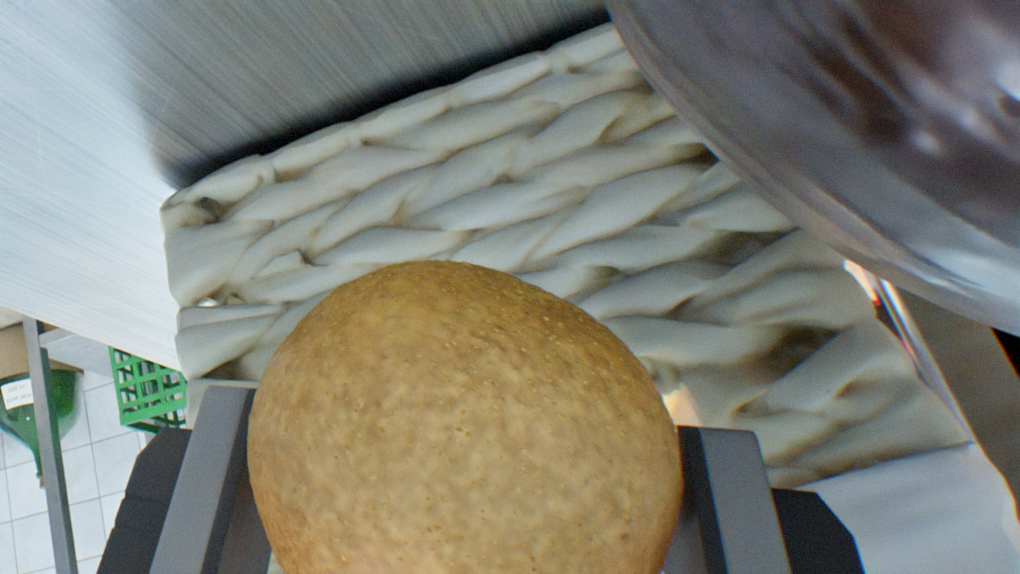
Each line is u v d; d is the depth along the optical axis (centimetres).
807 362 21.1
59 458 245.1
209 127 28.0
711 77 11.3
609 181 24.5
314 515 10.1
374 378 10.0
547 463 9.4
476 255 25.4
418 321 10.3
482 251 25.3
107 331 41.6
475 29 25.6
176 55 24.7
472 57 26.8
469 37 25.9
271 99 27.2
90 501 301.6
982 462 19.2
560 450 9.4
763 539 9.9
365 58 26.1
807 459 20.6
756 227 22.7
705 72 11.4
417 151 27.1
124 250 34.6
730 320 22.2
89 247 34.0
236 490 11.5
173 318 41.4
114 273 36.3
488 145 26.1
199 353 27.6
